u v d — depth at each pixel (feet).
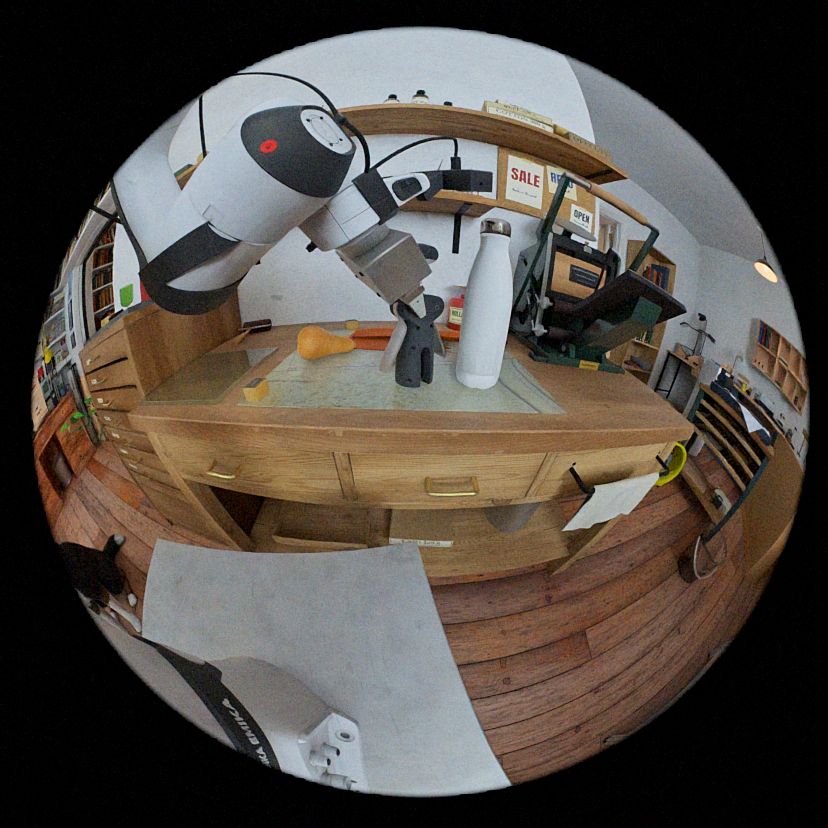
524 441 0.961
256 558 0.662
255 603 0.511
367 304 2.423
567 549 2.293
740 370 3.251
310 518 2.568
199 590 0.455
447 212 1.860
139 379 0.935
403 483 1.170
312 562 0.706
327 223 0.509
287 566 0.670
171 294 0.294
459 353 1.166
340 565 0.716
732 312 3.054
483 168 1.566
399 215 1.900
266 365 1.394
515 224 1.937
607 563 2.472
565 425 0.981
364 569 0.715
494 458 1.102
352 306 2.423
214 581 0.517
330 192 0.302
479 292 0.943
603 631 1.559
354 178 0.416
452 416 0.996
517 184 1.617
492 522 2.646
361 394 1.102
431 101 0.969
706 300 4.553
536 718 0.719
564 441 0.978
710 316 4.580
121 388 0.961
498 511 2.488
